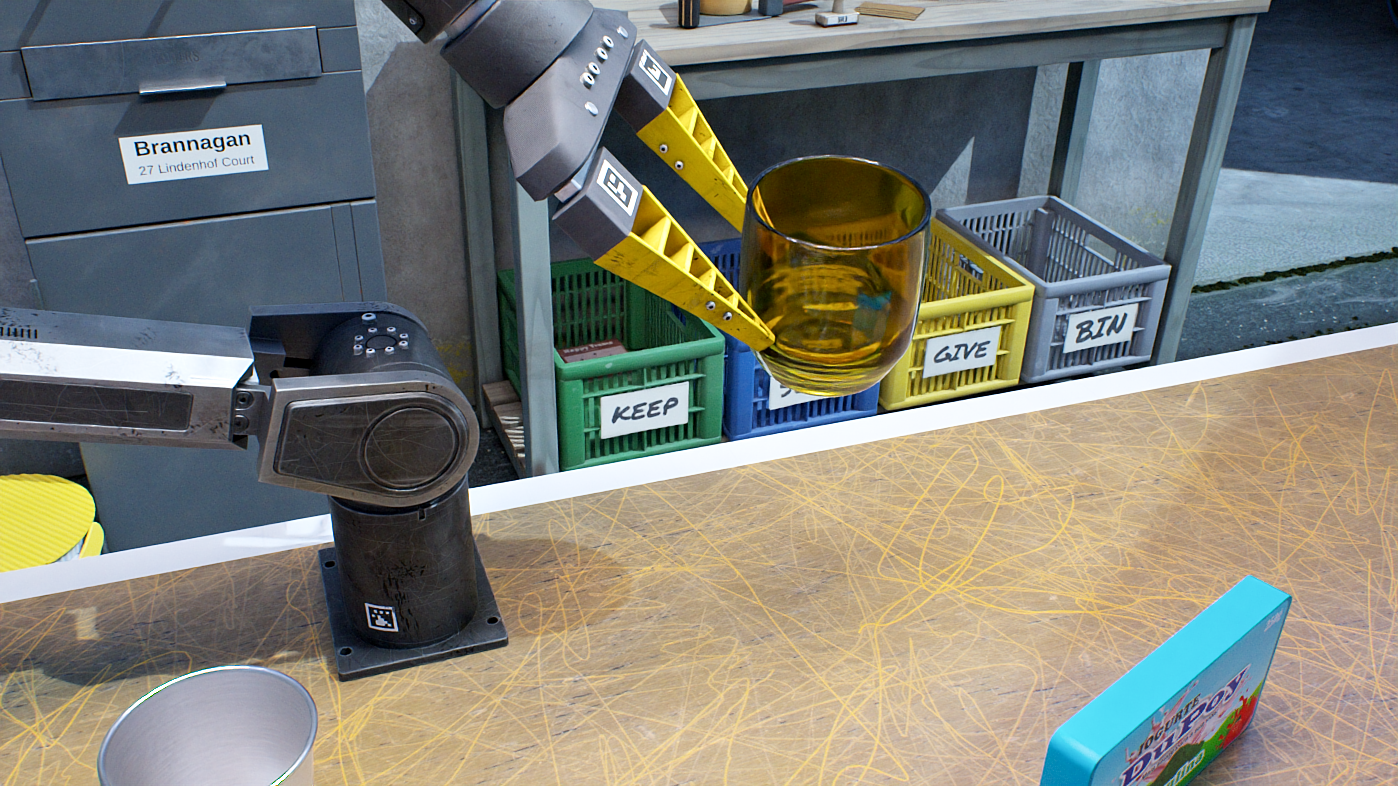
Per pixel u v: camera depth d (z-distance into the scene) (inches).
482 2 18.52
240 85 62.80
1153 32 82.32
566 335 93.92
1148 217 113.96
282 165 65.45
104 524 71.11
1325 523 28.01
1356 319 113.92
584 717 22.43
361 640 23.74
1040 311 90.29
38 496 68.65
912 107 98.97
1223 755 21.96
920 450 30.27
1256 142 155.46
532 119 18.24
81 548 66.30
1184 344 108.72
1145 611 25.27
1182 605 25.46
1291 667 23.94
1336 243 128.46
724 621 24.74
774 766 21.53
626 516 27.70
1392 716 22.87
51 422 19.04
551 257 93.42
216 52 61.47
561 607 25.01
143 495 71.16
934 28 75.00
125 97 61.09
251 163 64.79
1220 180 143.62
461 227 89.63
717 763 21.56
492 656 23.74
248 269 67.23
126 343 19.51
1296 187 142.17
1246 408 32.31
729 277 96.55
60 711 22.29
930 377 93.54
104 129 61.42
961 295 97.60
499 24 18.39
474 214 85.85
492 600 24.82
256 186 65.46
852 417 88.09
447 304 92.08
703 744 21.93
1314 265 123.85
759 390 91.36
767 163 96.48
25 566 63.43
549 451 79.67
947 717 22.61
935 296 100.99
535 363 76.22
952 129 101.38
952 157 102.69
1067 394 32.98
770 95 93.81
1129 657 24.09
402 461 21.04
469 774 21.24
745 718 22.49
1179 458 30.20
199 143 63.37
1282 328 112.11
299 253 67.86
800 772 21.42
